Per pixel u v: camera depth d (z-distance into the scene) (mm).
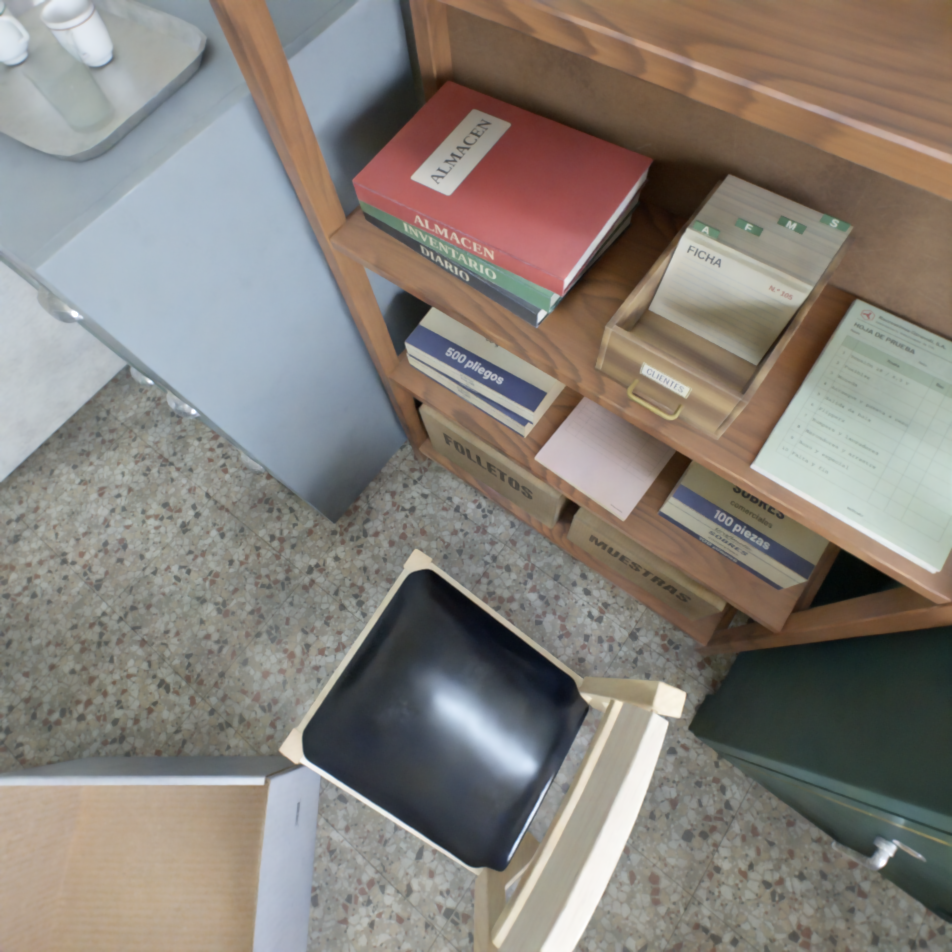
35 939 1186
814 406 621
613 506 987
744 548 877
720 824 1212
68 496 1627
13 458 1654
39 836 1203
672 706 589
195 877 1245
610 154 675
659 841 1209
